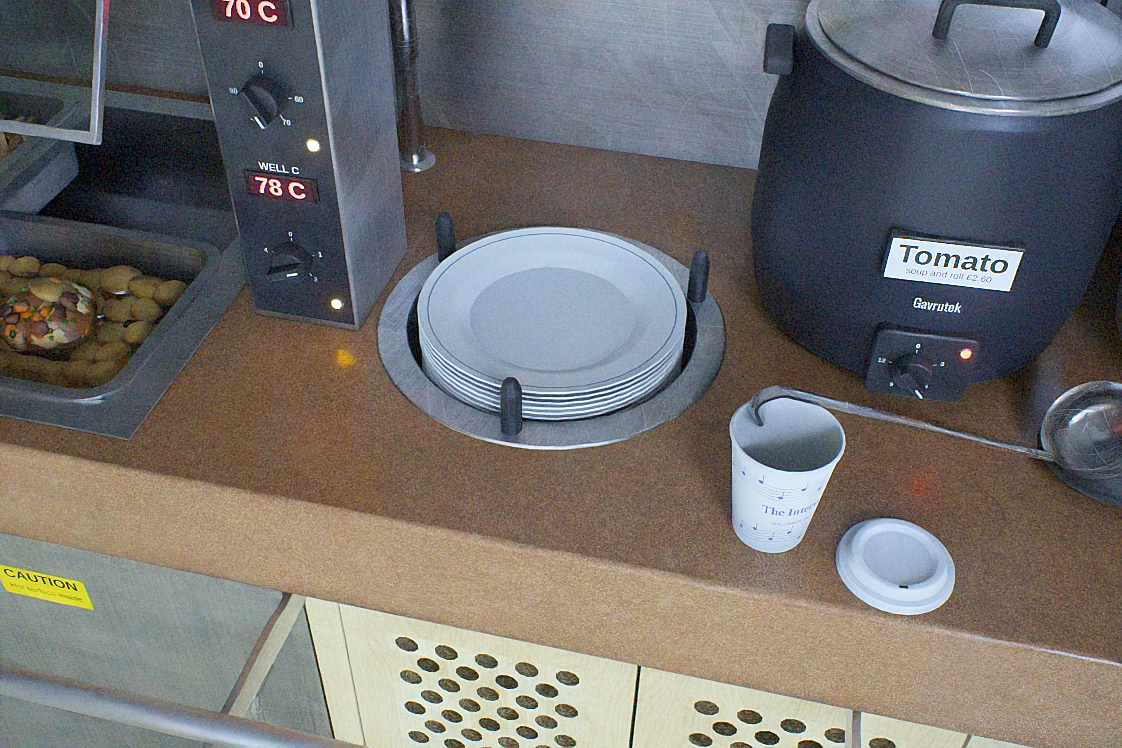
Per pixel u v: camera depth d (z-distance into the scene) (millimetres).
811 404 897
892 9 940
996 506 963
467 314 1127
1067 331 1146
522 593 958
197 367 1080
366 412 1037
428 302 1119
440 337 1079
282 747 902
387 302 1157
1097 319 1162
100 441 1003
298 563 1006
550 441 1008
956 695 913
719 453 1005
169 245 1224
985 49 892
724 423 1035
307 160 999
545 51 1335
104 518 1031
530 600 962
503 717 1185
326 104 957
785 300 1073
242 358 1091
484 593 971
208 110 1454
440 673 1155
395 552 962
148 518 1014
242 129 993
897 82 895
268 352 1099
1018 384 1083
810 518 905
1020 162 888
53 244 1262
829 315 1029
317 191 1016
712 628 929
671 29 1281
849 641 900
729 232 1270
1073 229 933
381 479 974
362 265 1099
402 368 1079
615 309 1140
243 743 907
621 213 1295
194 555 1036
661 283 1151
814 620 893
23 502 1044
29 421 1019
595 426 1023
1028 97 870
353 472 980
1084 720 896
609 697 1113
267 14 909
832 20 960
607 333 1111
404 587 993
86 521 1041
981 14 919
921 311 977
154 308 1197
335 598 1029
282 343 1110
